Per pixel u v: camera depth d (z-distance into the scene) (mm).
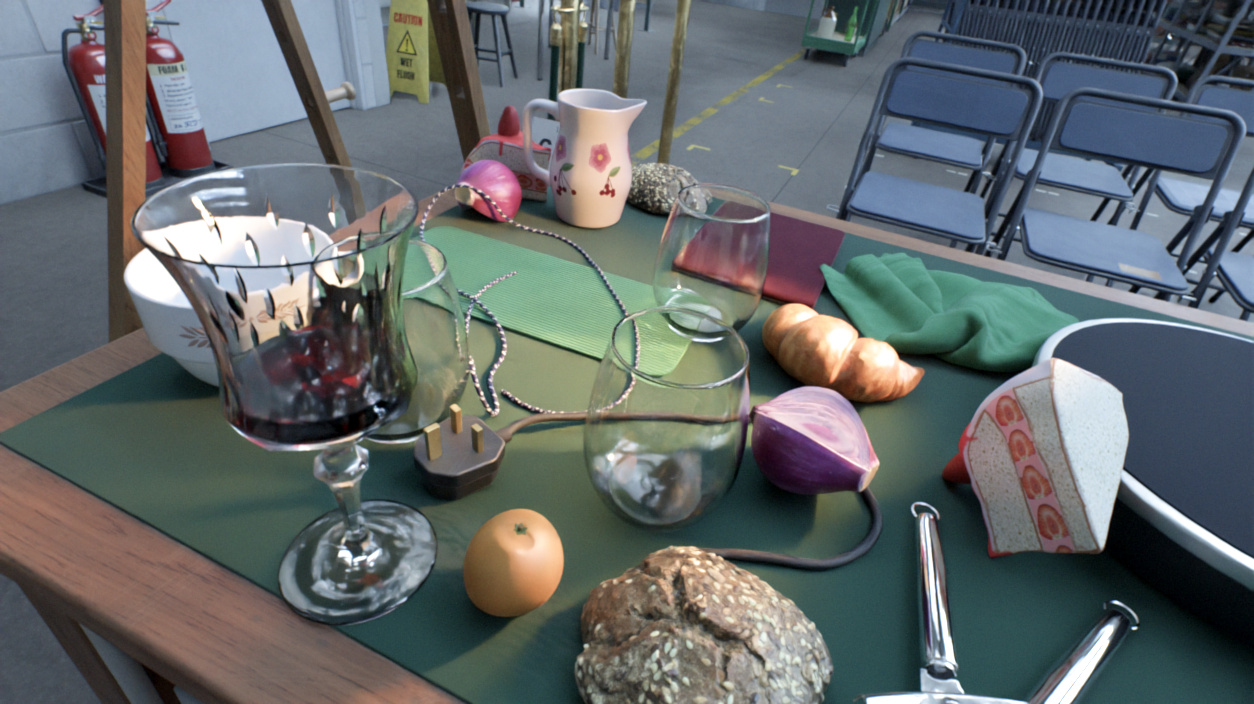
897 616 348
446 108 3746
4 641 1062
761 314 598
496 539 302
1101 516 342
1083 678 313
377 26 3461
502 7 4168
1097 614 363
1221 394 461
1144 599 375
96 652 459
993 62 2409
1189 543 350
